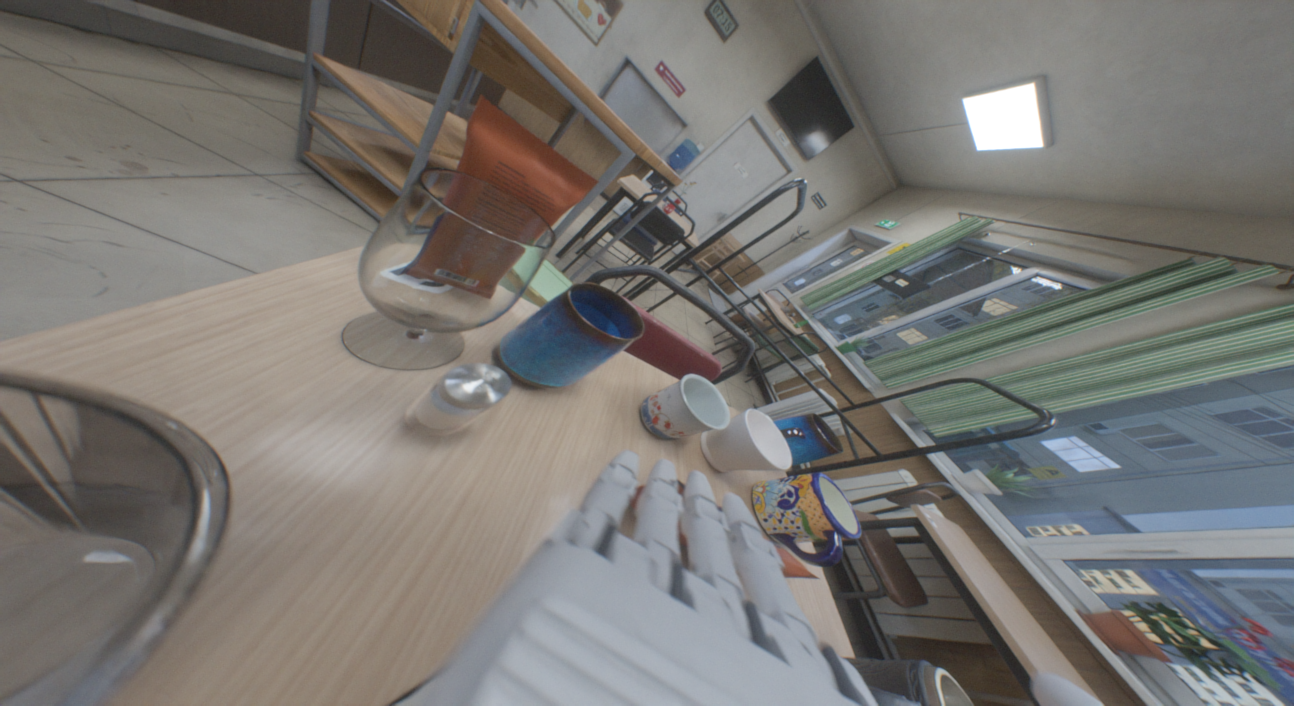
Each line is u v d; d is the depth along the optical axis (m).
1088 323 1.523
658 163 0.874
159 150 0.789
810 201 3.926
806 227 4.209
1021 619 0.923
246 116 1.044
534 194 0.190
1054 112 1.803
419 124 0.972
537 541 0.187
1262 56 1.125
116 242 0.619
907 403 1.876
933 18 1.921
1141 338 1.448
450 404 0.155
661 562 0.069
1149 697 0.878
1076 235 1.964
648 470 0.292
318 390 0.165
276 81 1.264
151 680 0.092
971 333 1.917
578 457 0.248
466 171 0.171
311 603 0.120
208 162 0.852
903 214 3.309
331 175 1.063
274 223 0.861
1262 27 1.080
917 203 3.278
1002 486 1.388
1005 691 1.070
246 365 0.153
